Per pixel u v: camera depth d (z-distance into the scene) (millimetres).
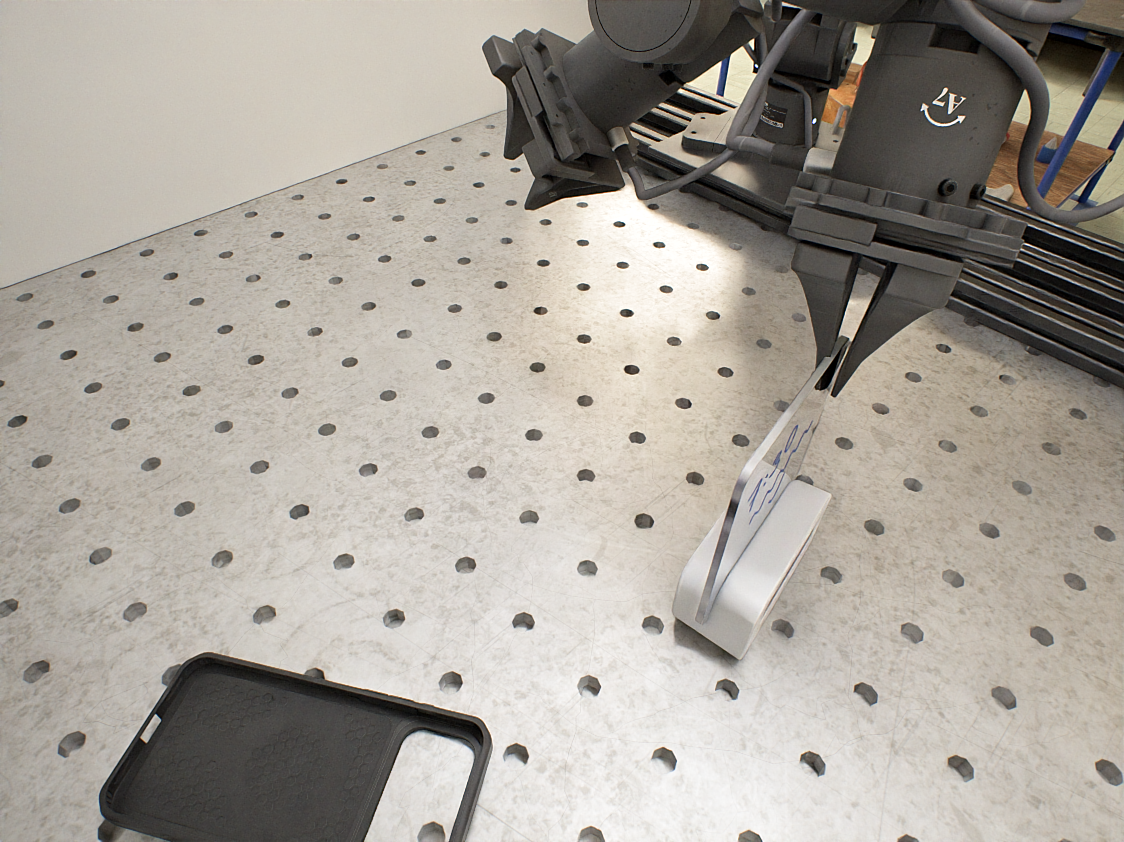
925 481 483
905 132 263
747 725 366
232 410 518
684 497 469
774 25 634
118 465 480
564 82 430
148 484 469
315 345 571
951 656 394
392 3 726
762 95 430
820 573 438
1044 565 437
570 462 489
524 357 565
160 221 679
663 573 428
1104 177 2709
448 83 821
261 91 681
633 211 728
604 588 420
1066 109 3160
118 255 656
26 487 465
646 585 422
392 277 639
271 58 672
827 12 250
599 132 445
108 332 578
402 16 740
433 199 738
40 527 444
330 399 528
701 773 349
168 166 658
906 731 365
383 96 773
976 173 267
